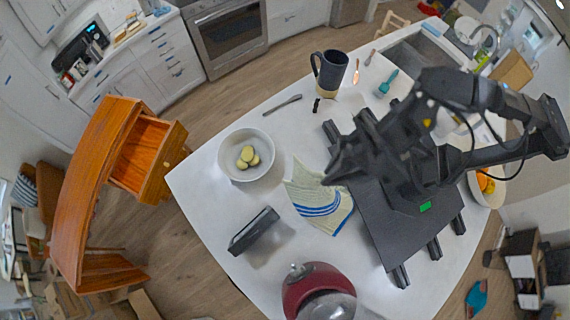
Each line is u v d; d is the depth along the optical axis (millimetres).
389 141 210
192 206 474
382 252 400
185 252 1228
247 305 1102
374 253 432
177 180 499
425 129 173
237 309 1086
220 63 1611
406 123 191
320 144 541
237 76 1822
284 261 430
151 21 897
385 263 389
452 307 967
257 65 1880
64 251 471
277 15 1589
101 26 710
